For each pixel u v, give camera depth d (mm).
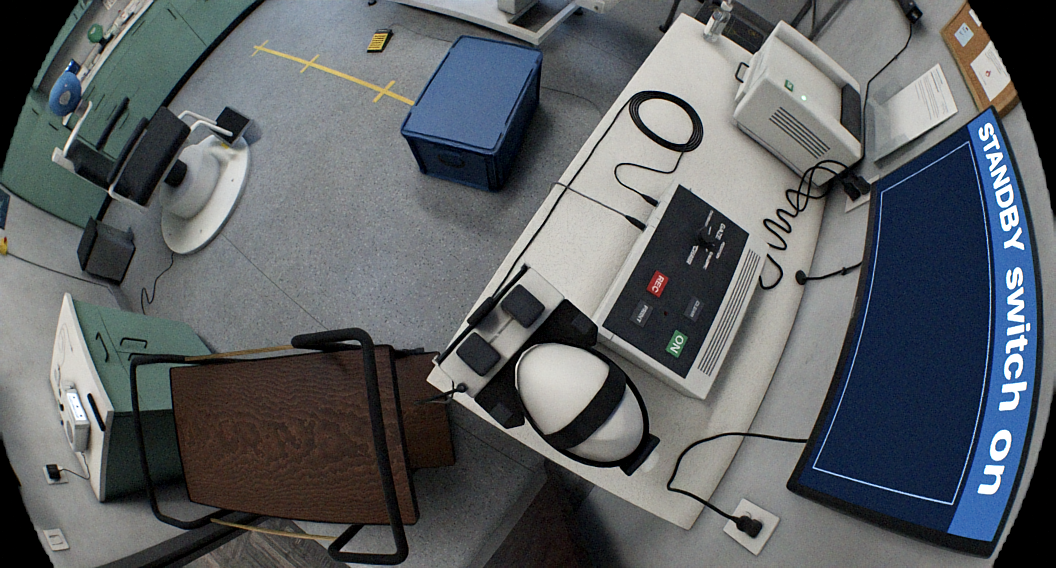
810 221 705
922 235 278
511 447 1331
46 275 681
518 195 1495
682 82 759
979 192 164
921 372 223
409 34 1668
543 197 1495
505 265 673
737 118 708
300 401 696
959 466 122
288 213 1477
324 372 708
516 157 1526
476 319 405
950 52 208
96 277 1198
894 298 309
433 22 1686
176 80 1546
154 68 1278
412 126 1199
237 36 1741
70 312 527
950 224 223
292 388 701
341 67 1629
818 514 340
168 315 1385
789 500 412
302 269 1434
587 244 682
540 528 844
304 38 1690
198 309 1395
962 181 198
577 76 1614
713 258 592
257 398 694
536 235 683
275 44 1693
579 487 1307
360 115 1566
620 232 687
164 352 953
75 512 293
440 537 1262
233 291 1413
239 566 1175
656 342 567
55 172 782
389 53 1641
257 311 1400
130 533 475
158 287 1409
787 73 604
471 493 1298
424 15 1699
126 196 897
